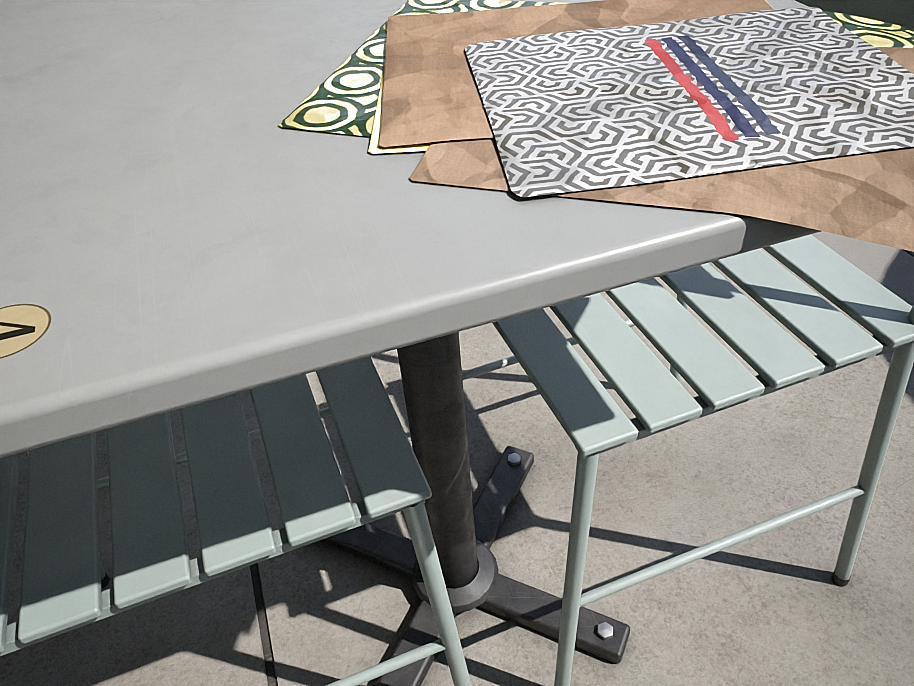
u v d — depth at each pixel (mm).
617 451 1211
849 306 746
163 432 677
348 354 337
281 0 653
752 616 995
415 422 802
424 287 341
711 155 404
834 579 1019
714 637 977
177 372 313
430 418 787
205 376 318
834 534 1078
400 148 437
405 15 591
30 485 642
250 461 646
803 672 939
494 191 400
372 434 660
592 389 684
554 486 1167
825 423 1228
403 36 561
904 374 760
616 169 402
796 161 394
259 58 558
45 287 359
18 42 609
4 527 612
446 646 774
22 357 322
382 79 511
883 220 365
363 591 1054
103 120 493
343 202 401
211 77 537
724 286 781
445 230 375
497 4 608
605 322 751
